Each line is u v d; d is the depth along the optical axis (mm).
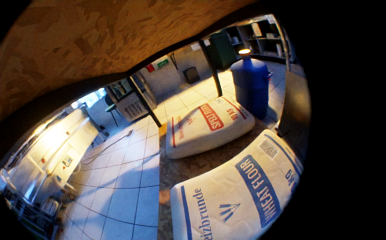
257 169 97
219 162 271
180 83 2056
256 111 350
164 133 640
